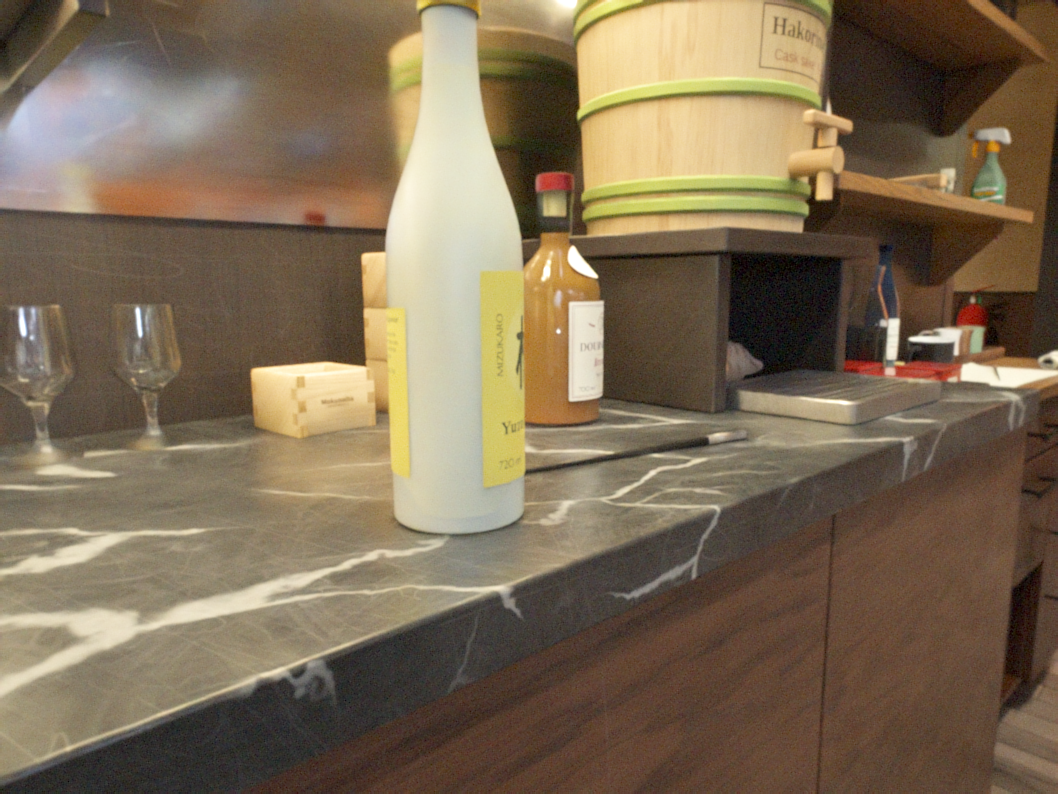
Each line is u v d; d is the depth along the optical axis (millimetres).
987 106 4020
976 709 933
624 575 391
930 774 831
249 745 256
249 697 254
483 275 383
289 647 279
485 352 389
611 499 467
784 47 785
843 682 633
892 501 664
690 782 479
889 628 694
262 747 259
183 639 286
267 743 261
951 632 827
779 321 1002
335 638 285
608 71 831
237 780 254
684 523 424
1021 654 1797
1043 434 1490
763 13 767
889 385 836
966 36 1733
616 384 860
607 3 811
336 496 477
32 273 640
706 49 772
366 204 845
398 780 315
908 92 1876
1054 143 3336
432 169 382
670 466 550
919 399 805
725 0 760
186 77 702
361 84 825
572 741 392
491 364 392
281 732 264
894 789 754
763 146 799
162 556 373
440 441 393
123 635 289
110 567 359
